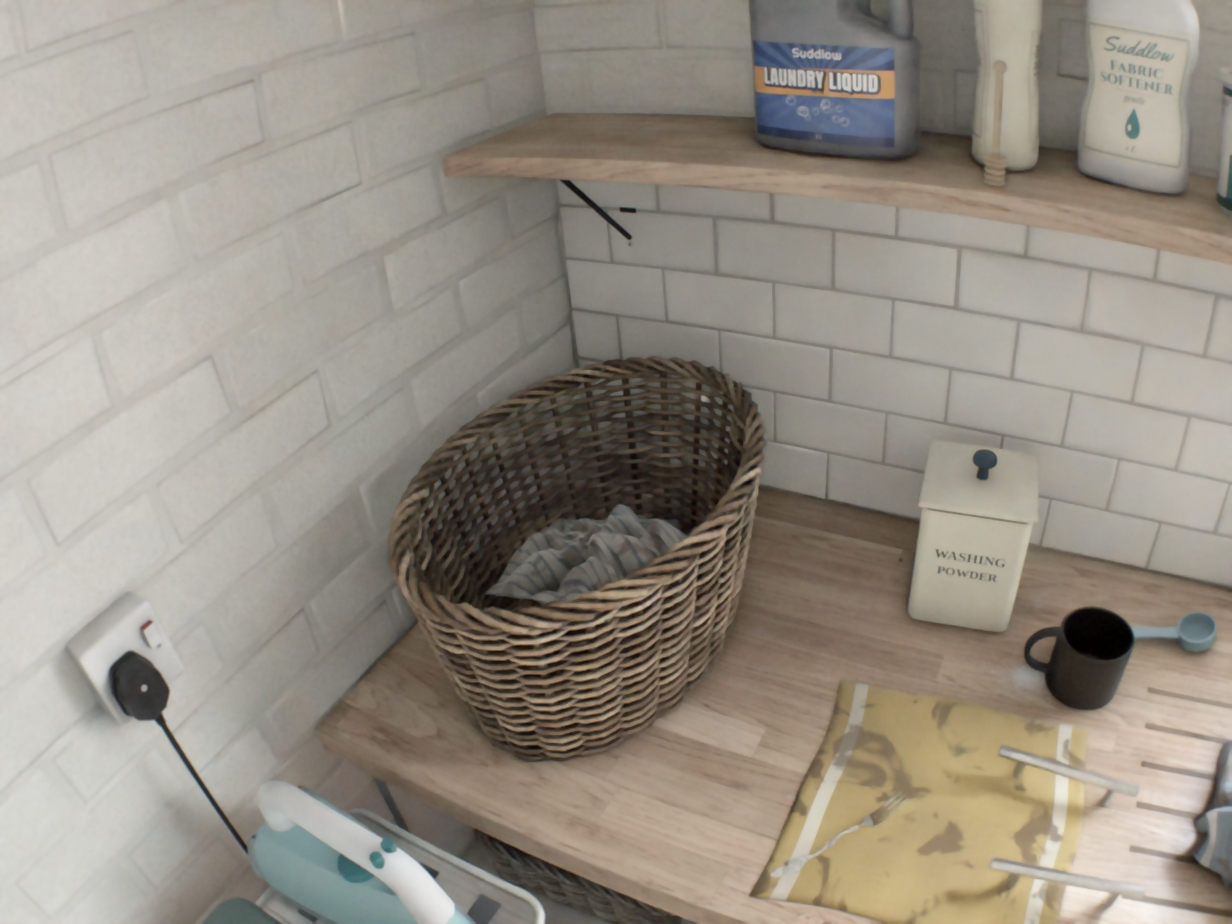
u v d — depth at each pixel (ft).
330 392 2.823
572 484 3.647
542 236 3.747
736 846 2.464
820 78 2.436
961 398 3.329
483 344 3.529
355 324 2.858
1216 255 1.928
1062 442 3.204
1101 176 2.284
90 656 1.965
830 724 2.831
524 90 3.392
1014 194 2.173
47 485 1.893
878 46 2.300
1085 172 2.332
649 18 3.121
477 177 3.253
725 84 3.140
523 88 3.383
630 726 2.805
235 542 2.541
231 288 2.353
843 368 3.523
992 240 2.942
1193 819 2.137
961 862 2.300
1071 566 3.359
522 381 3.828
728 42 3.034
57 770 1.988
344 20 2.455
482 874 2.541
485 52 3.115
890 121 2.419
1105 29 2.047
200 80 2.056
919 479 3.616
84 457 1.991
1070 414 3.126
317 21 2.364
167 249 2.114
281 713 2.825
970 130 2.798
